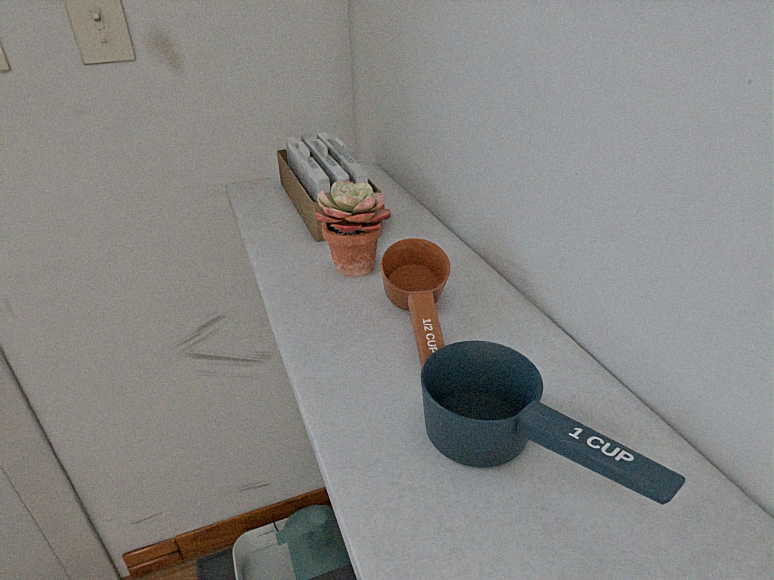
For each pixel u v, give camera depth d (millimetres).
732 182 297
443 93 598
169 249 929
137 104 801
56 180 812
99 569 1226
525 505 324
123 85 782
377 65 770
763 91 271
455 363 389
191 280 973
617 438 366
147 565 1280
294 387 422
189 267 959
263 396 1169
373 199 514
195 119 840
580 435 302
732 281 310
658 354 377
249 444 1224
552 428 309
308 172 648
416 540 306
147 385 1049
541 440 312
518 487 335
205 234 939
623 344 408
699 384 349
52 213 833
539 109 444
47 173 803
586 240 423
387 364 438
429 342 435
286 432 1247
